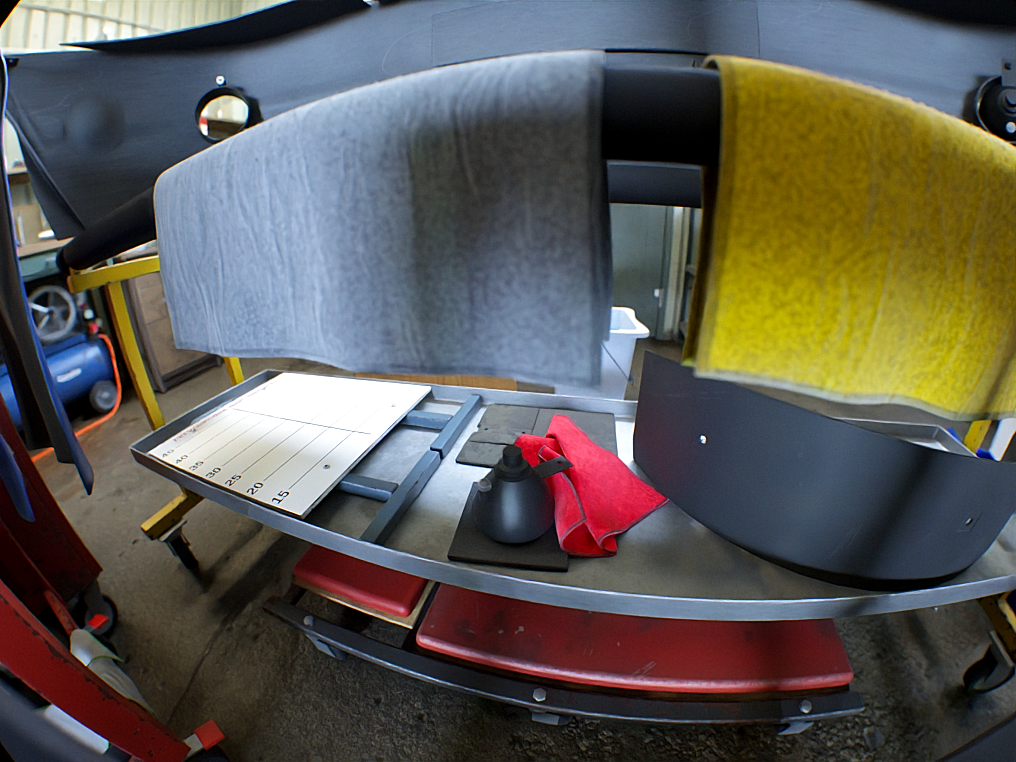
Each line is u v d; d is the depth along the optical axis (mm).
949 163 98
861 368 152
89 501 698
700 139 145
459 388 673
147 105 350
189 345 264
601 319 182
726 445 328
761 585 292
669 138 149
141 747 155
